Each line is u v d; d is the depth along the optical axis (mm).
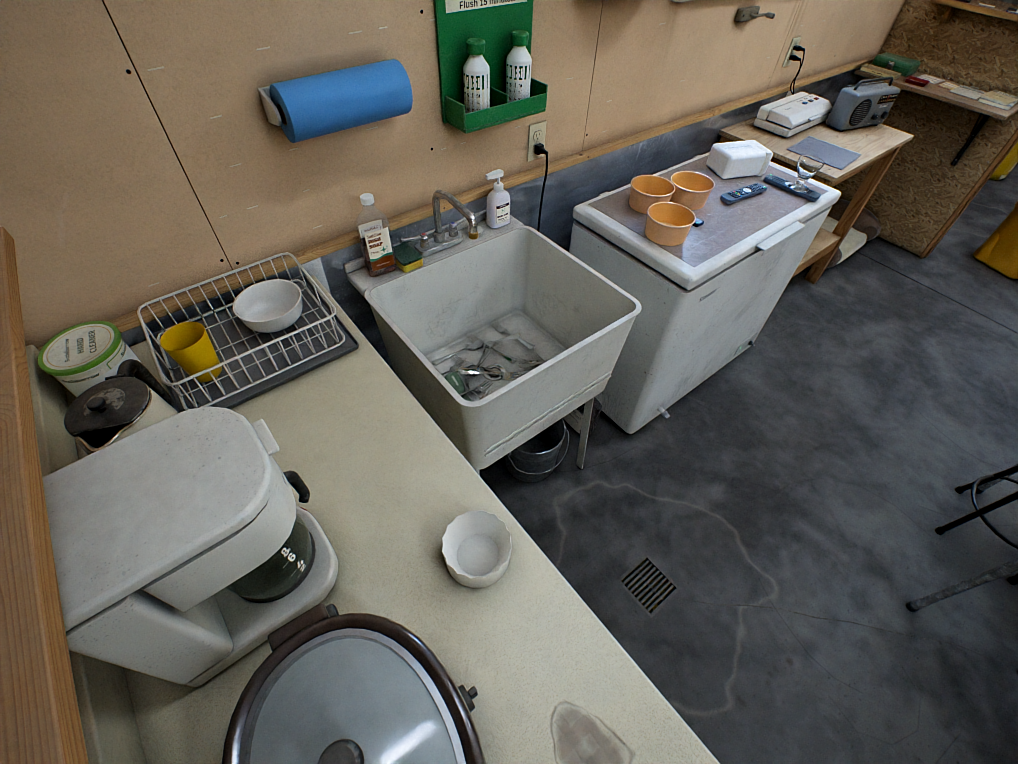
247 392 989
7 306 415
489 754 604
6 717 218
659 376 1729
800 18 1974
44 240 890
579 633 702
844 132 2093
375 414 961
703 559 1678
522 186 1555
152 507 487
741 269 1570
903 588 1615
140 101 855
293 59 966
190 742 603
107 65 796
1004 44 2243
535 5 1218
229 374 927
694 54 1709
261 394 989
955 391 2221
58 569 442
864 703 1389
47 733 215
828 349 2392
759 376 2261
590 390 1424
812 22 2048
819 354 2367
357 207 1269
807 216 1649
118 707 595
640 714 636
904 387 2232
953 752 1305
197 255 1089
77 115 811
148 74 838
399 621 708
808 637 1511
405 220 1352
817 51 2227
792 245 1760
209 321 1130
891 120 2758
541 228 1745
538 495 1833
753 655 1476
